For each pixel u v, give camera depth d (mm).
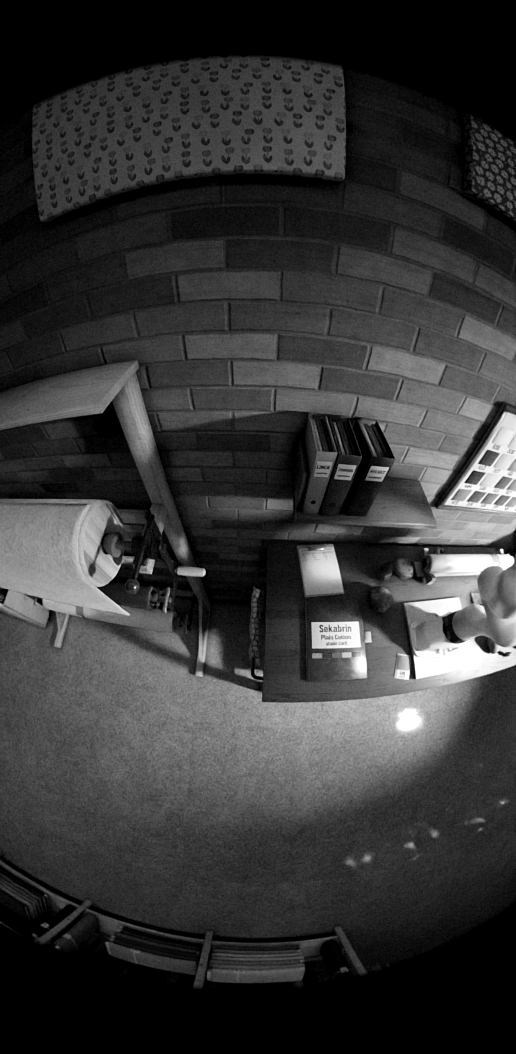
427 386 515
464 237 206
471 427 576
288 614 926
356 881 593
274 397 604
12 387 549
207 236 310
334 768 1182
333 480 583
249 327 467
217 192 234
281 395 598
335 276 358
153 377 569
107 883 541
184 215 271
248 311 438
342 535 1073
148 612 1367
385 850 731
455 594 926
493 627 526
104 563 695
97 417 663
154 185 210
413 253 279
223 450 754
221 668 1597
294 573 1018
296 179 203
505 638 479
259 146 139
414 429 624
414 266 301
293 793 1102
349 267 338
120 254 324
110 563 729
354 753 1227
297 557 1058
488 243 189
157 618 1345
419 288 336
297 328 460
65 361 513
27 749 1118
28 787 929
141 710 1416
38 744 1163
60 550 582
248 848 864
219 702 1468
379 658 813
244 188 227
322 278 366
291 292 398
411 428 624
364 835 847
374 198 206
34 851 555
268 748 1290
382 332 436
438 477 753
